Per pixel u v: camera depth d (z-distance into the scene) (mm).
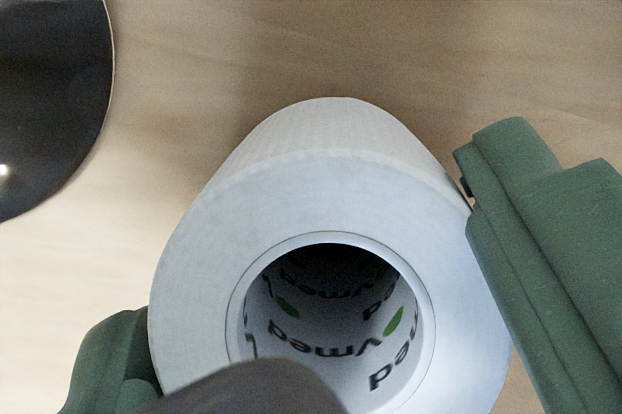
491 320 106
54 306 186
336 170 103
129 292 185
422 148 135
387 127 138
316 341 135
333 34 173
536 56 173
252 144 129
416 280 105
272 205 104
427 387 108
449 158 178
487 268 92
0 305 186
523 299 83
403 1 172
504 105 175
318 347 133
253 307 125
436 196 103
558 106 175
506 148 109
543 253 87
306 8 173
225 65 175
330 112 144
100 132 178
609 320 73
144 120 178
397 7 172
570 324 76
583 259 82
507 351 107
